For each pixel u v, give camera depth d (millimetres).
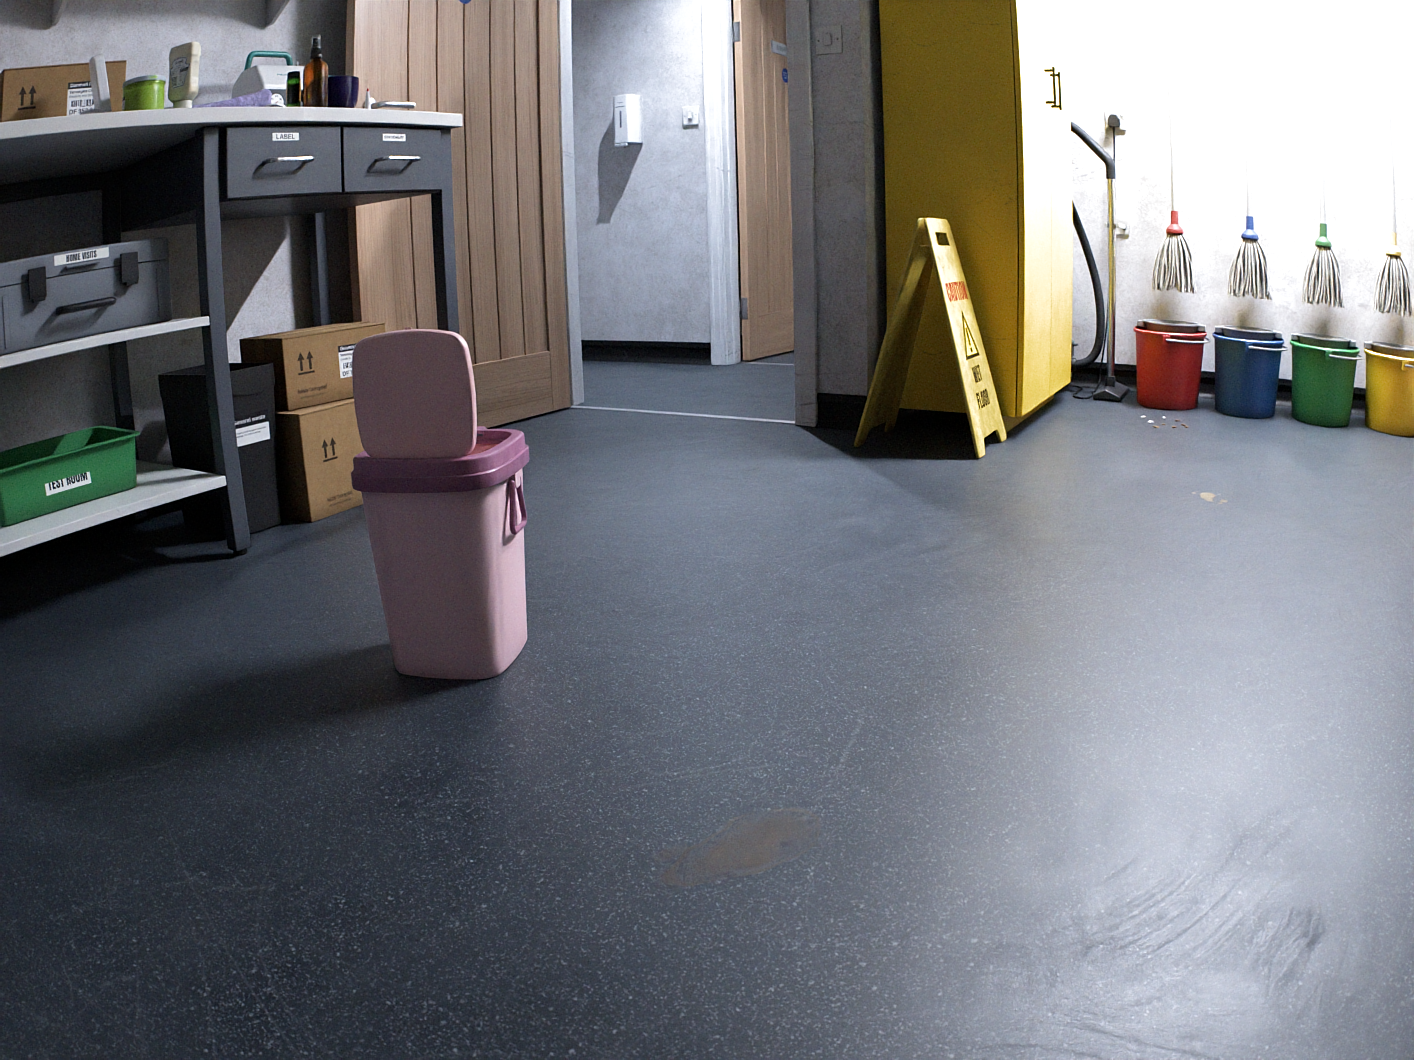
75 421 1963
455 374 1172
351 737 1115
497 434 1364
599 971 729
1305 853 786
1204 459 2425
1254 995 617
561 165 3273
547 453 2696
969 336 2568
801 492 2199
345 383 2176
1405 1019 535
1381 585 1451
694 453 2633
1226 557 1651
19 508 1466
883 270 2884
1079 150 3454
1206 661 1236
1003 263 2626
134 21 1872
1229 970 654
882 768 1035
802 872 859
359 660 1340
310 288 2574
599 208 4638
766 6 4355
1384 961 607
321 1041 620
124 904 744
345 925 768
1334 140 2909
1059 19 2939
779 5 4465
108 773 980
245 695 1217
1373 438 2687
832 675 1272
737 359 4529
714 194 4289
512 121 2983
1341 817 830
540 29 3012
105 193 1883
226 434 1772
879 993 693
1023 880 820
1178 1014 618
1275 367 2972
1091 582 1566
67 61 1730
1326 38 2802
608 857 889
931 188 2677
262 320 2443
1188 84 3158
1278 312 3205
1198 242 3306
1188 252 3254
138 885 778
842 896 820
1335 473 2245
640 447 2733
